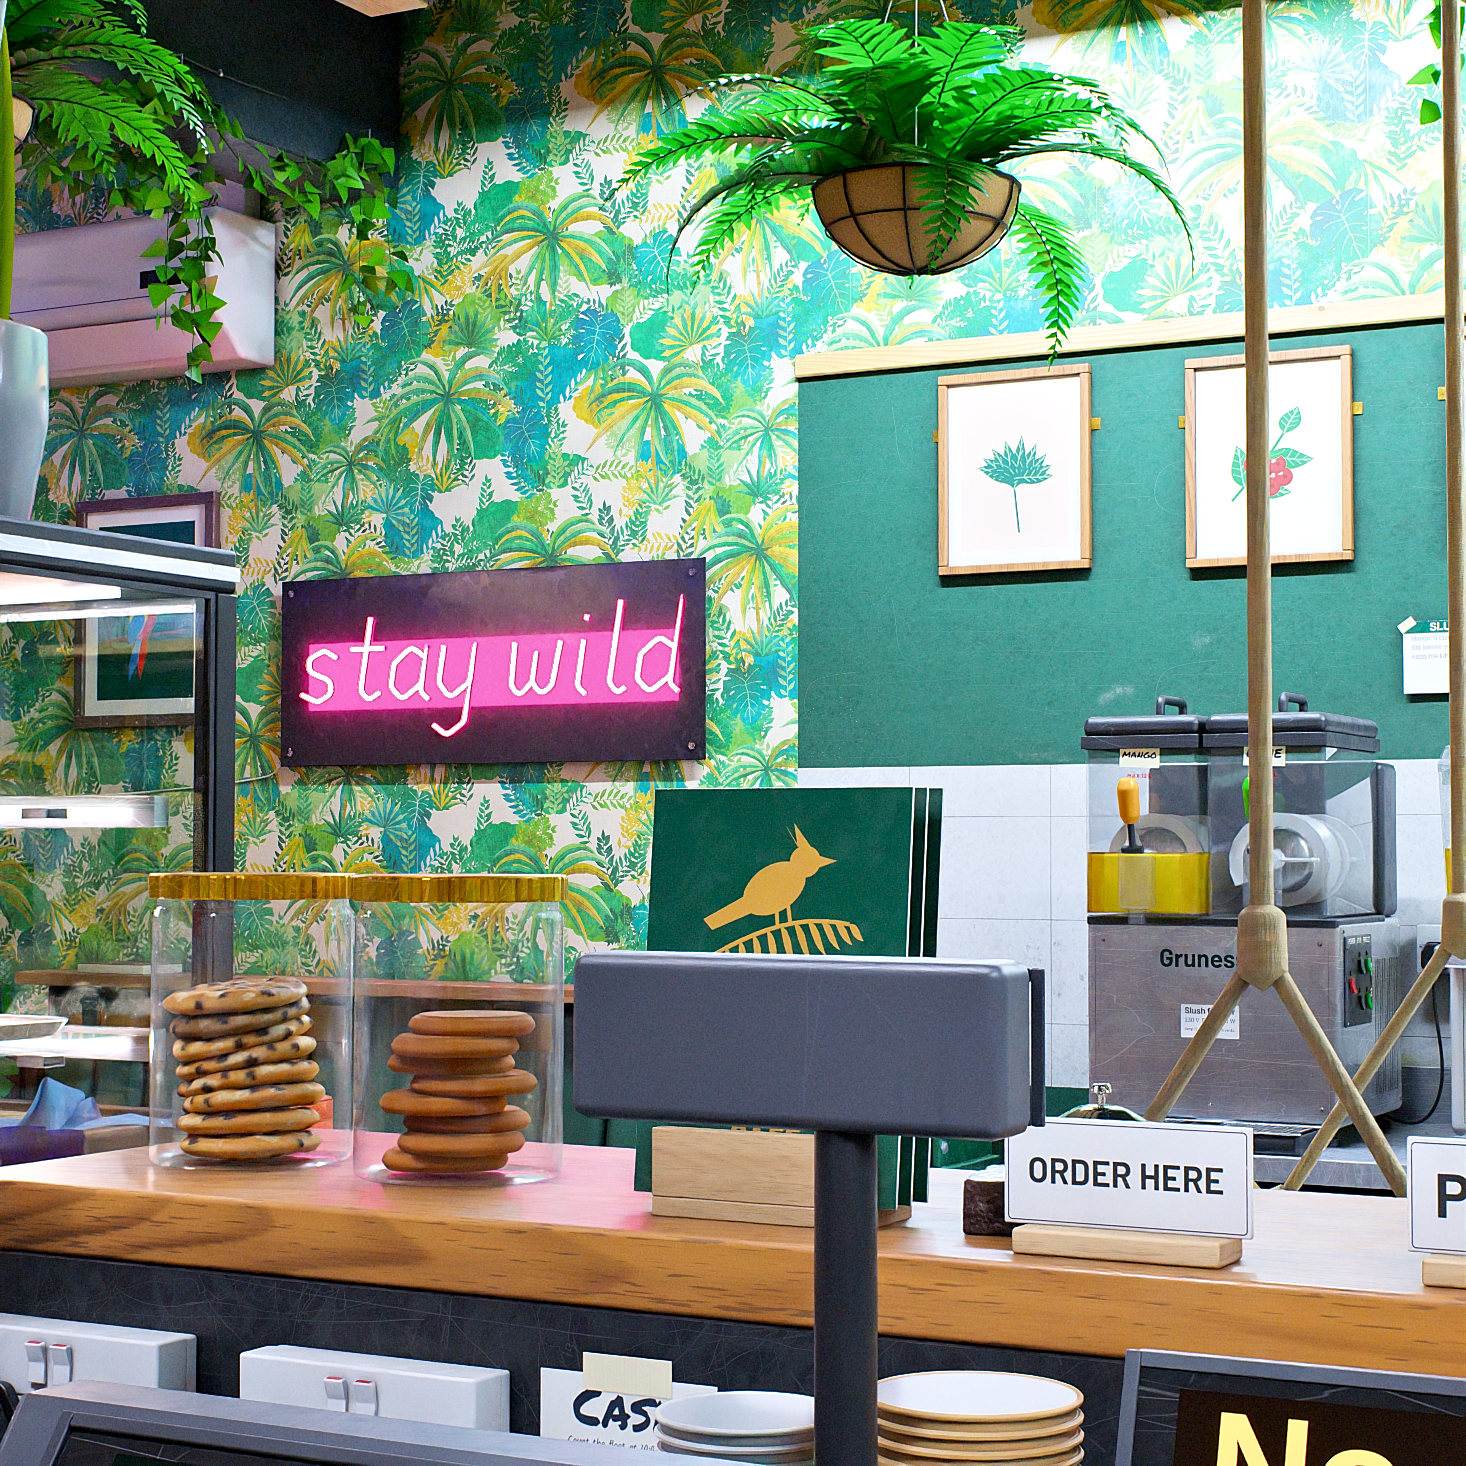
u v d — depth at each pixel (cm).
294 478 603.0
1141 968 448.0
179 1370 140.3
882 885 132.7
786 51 546.7
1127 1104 448.3
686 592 549.8
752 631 545.2
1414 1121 468.8
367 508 592.9
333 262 600.1
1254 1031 438.3
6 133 177.8
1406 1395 99.9
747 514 546.8
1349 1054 436.2
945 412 524.2
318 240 602.4
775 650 542.5
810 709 538.1
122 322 599.7
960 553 522.6
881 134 379.4
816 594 538.5
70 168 544.5
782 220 545.6
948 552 523.9
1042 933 512.3
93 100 383.4
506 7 580.3
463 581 576.4
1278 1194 144.0
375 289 571.4
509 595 570.6
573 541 566.7
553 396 570.6
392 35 590.6
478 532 578.4
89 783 628.5
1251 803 237.5
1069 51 516.8
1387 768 462.9
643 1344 128.8
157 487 622.1
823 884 134.3
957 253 382.2
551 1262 132.1
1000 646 518.8
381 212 577.2
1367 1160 415.2
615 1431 129.3
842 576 535.8
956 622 523.5
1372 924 450.5
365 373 594.6
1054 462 513.9
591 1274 130.9
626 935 556.7
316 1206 139.3
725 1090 92.6
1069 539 511.8
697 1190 134.1
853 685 533.7
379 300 593.6
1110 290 510.8
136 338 601.2
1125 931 449.6
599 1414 129.7
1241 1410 102.3
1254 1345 114.9
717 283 552.3
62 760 632.8
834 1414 90.6
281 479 604.8
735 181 381.3
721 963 93.0
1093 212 513.1
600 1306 130.7
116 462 628.4
